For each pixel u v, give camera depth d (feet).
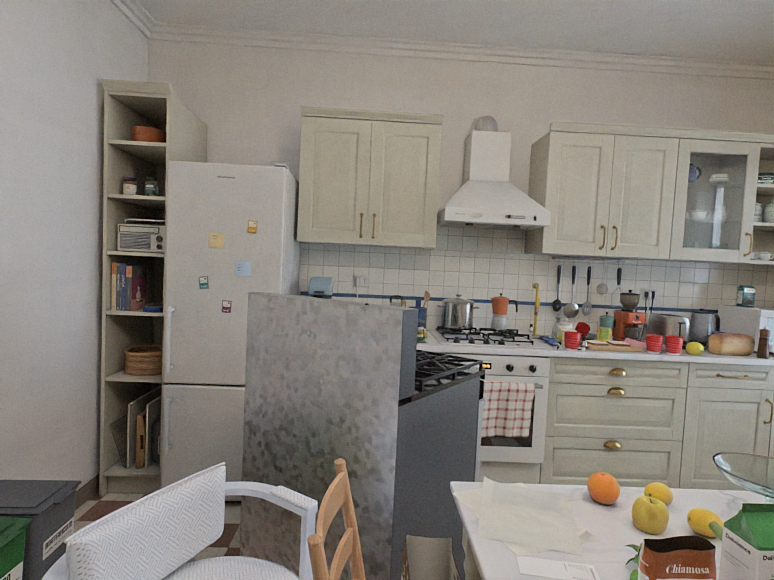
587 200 9.315
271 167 8.012
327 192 9.103
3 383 6.336
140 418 8.654
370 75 10.064
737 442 8.871
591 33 9.210
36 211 6.803
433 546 3.395
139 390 9.705
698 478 8.904
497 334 9.240
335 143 9.054
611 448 8.776
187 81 9.921
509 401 8.247
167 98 8.153
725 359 8.629
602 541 3.415
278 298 5.949
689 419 8.803
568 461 8.761
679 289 10.581
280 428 5.973
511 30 9.227
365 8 8.678
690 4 8.105
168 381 8.153
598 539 3.434
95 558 3.390
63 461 7.678
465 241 10.325
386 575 5.038
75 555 3.304
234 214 8.030
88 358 8.223
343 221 9.148
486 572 3.003
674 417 8.789
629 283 10.527
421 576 3.415
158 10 9.128
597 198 9.326
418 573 3.415
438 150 9.137
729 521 2.537
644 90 10.317
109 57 8.469
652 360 8.576
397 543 5.083
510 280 10.416
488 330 10.284
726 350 8.887
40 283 6.949
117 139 8.468
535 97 10.231
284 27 9.535
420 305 9.919
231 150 10.040
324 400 5.519
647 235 9.405
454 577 3.160
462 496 3.972
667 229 9.410
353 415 5.265
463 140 10.223
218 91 9.958
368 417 5.140
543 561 3.144
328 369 5.473
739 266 10.605
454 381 5.892
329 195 9.108
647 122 10.361
